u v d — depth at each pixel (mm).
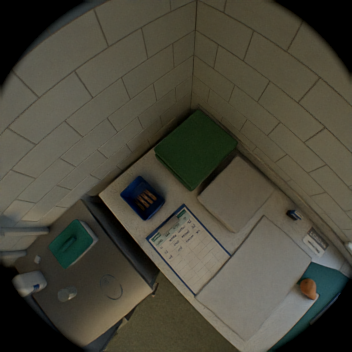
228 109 703
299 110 454
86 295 681
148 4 354
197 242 730
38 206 606
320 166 526
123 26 361
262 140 674
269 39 376
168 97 718
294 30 312
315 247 708
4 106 293
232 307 658
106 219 887
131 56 444
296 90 419
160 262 715
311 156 530
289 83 421
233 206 691
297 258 699
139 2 336
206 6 425
